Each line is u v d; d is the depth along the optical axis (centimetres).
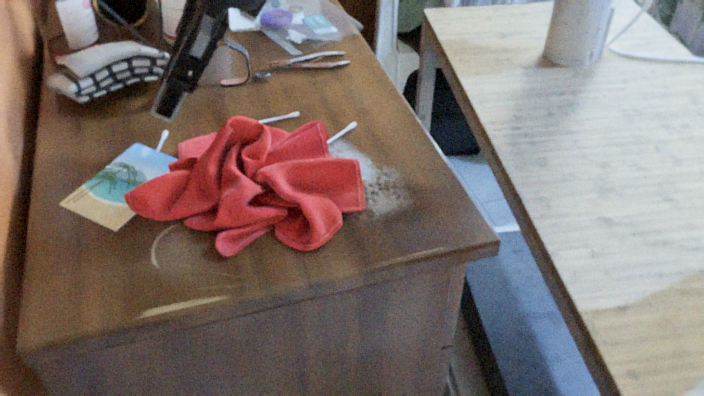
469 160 214.9
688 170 89.4
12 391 55.4
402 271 59.8
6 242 61.9
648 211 82.9
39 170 68.6
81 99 74.9
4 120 69.7
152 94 80.2
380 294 63.9
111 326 53.4
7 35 78.6
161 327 54.7
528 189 85.9
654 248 77.8
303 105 78.7
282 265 58.7
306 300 58.3
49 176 67.9
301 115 77.1
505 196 90.5
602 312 70.3
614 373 64.5
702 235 79.6
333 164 65.7
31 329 53.0
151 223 62.7
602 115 99.5
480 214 64.1
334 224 62.0
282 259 59.2
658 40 118.4
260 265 58.6
